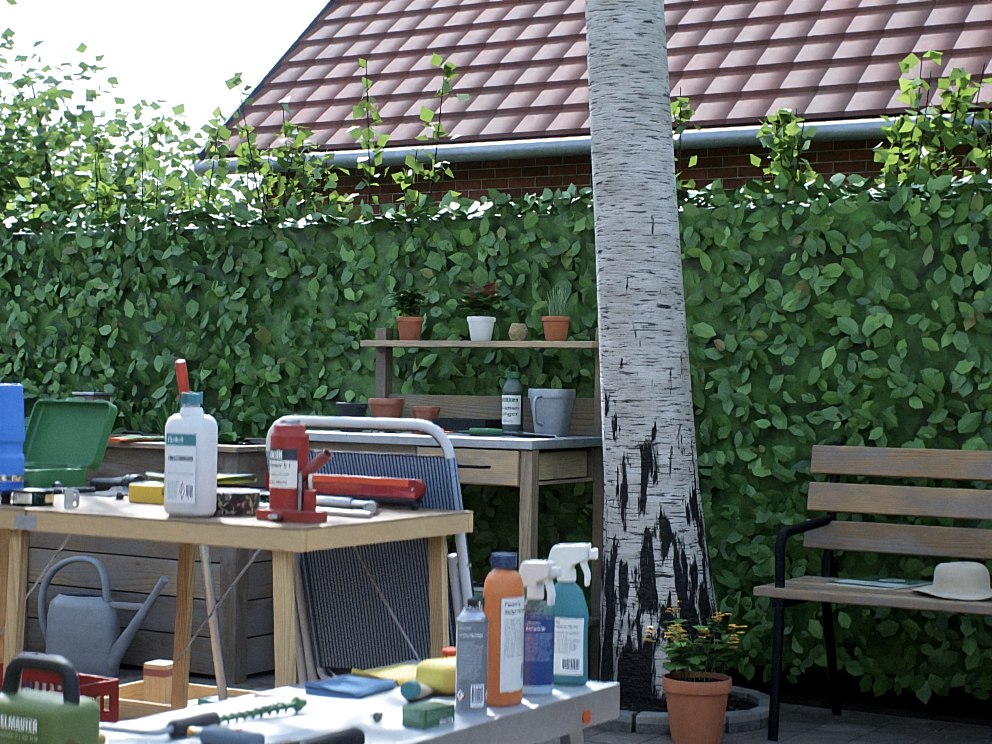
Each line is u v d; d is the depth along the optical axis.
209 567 4.349
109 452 6.538
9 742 2.441
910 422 5.905
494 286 6.498
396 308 6.918
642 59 5.697
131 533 3.615
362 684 3.179
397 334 6.935
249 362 7.246
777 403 6.112
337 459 4.084
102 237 7.692
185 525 3.544
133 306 7.560
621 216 5.699
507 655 3.047
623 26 5.693
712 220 6.272
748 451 6.145
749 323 6.171
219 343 7.305
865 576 5.976
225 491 3.742
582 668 3.266
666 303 5.699
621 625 5.675
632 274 5.687
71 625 6.314
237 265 7.294
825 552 5.746
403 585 4.077
